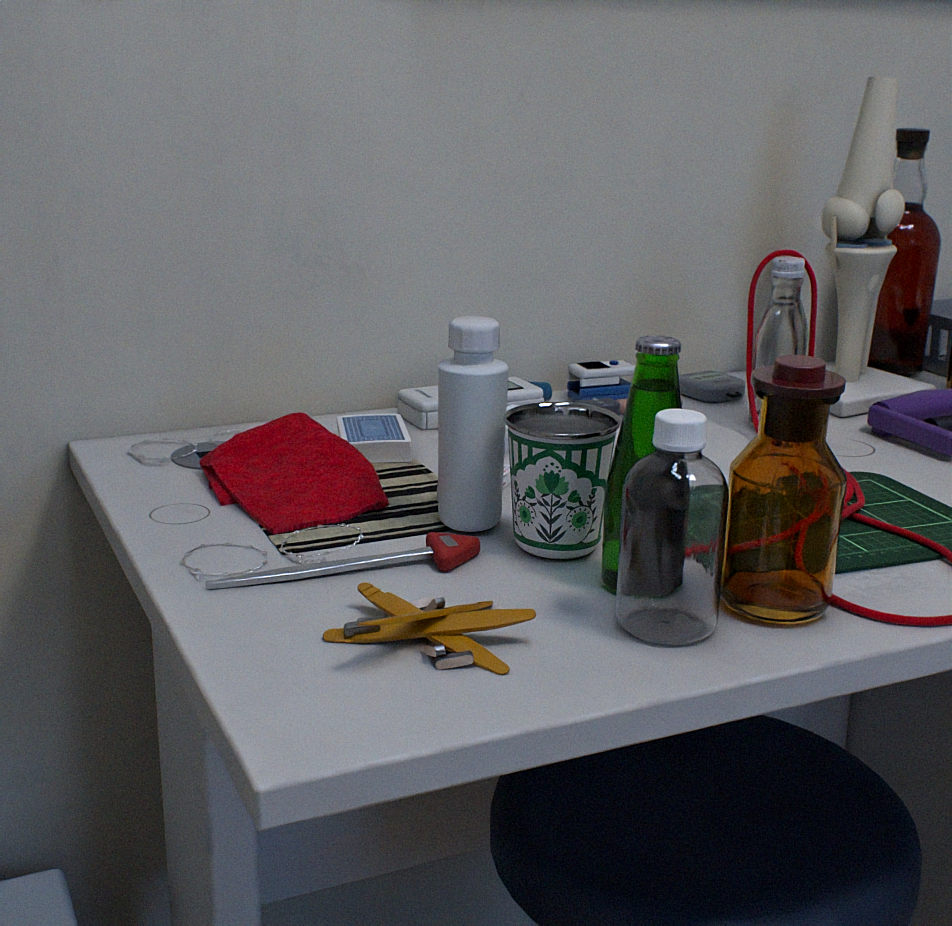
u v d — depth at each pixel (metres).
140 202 1.098
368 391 1.237
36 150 1.051
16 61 1.026
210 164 1.112
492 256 1.249
